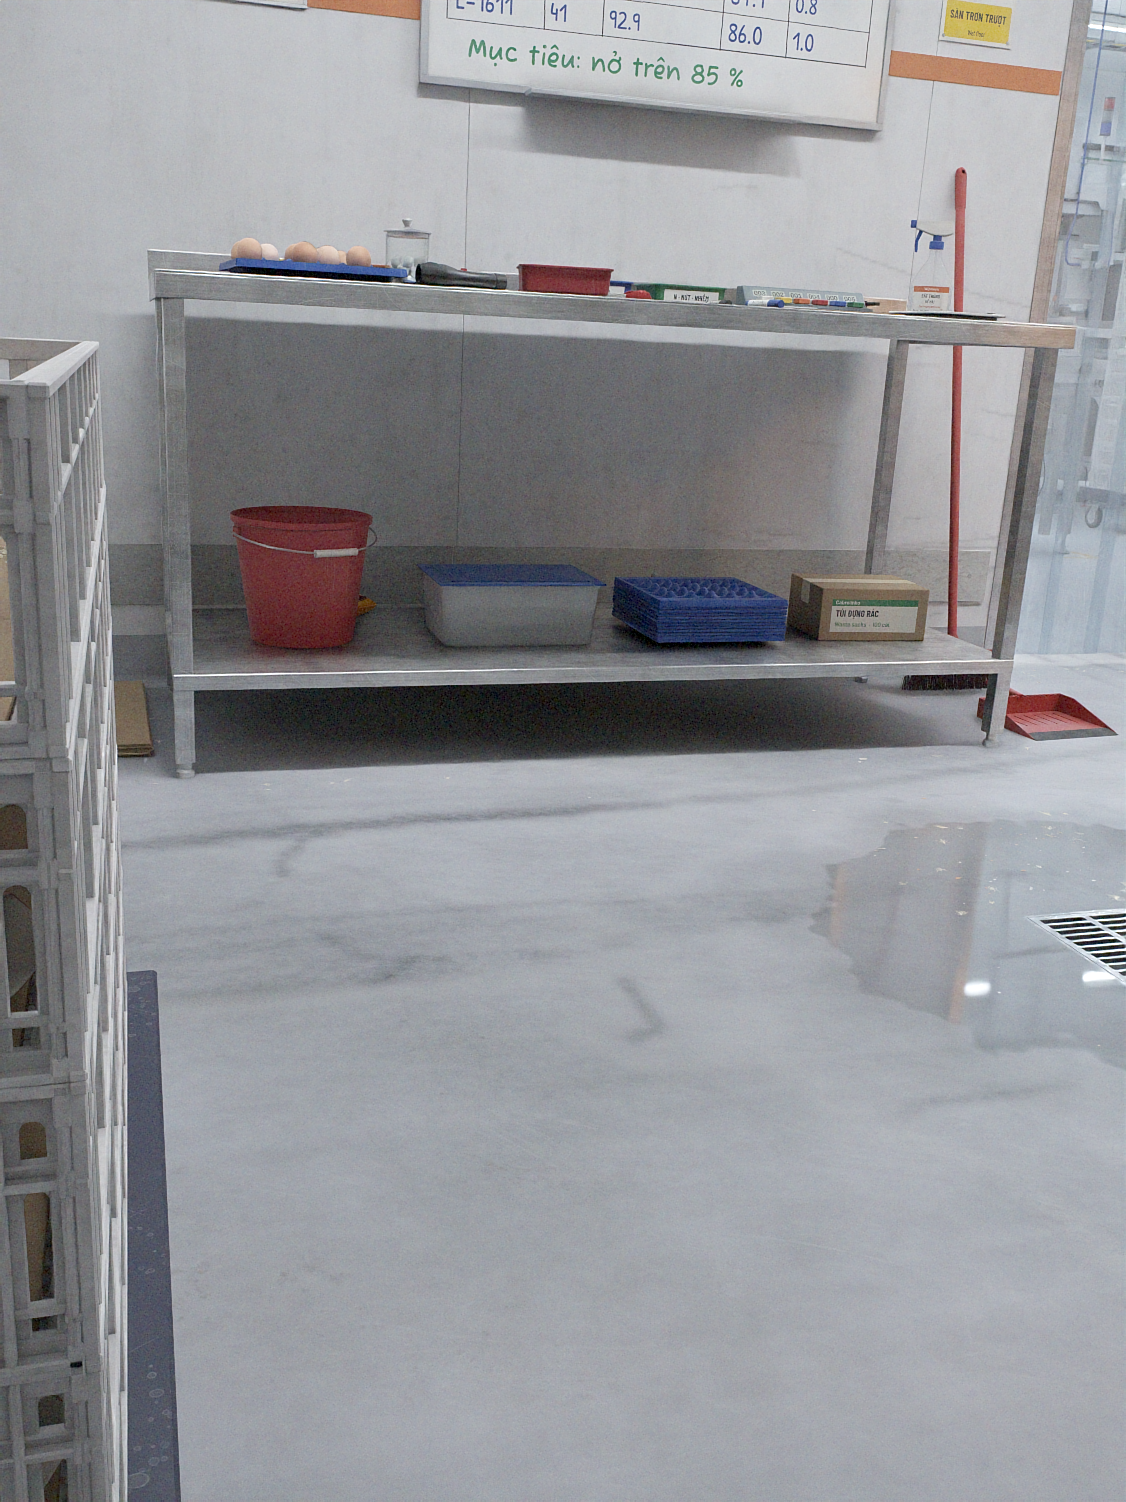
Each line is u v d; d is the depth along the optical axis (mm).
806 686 3578
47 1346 508
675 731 3095
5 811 743
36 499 420
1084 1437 1113
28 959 546
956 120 3426
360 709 3139
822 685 3598
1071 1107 1608
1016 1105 1606
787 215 3373
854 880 2270
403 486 3295
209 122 2956
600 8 3100
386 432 3247
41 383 411
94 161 2916
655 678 2812
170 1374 827
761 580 3623
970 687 3564
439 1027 1717
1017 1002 1866
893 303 3426
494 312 2484
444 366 3242
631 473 3446
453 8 3014
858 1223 1372
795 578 3271
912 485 3677
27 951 547
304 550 2716
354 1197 1371
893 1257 1323
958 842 2475
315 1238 1306
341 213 3083
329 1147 1453
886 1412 1128
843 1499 1040
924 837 2492
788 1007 1817
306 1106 1527
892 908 2163
